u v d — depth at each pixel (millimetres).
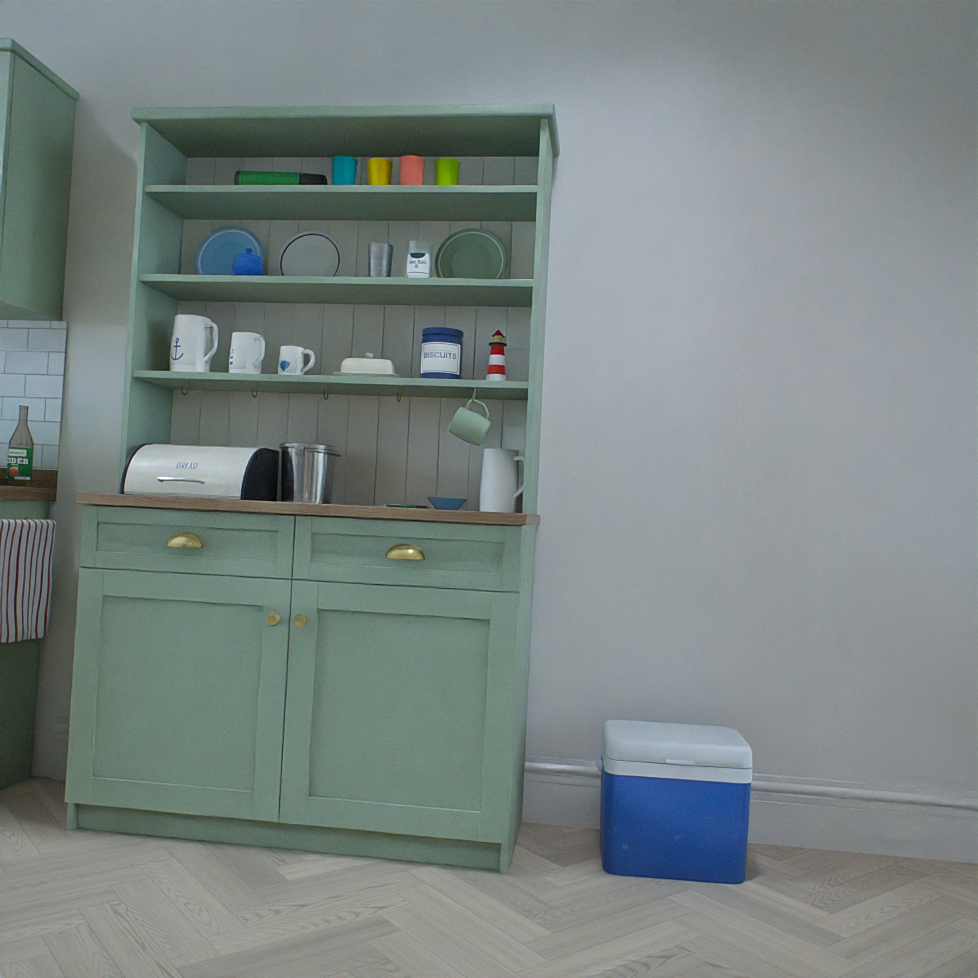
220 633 2381
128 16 2960
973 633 2553
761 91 2690
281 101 2881
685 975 1805
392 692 2317
